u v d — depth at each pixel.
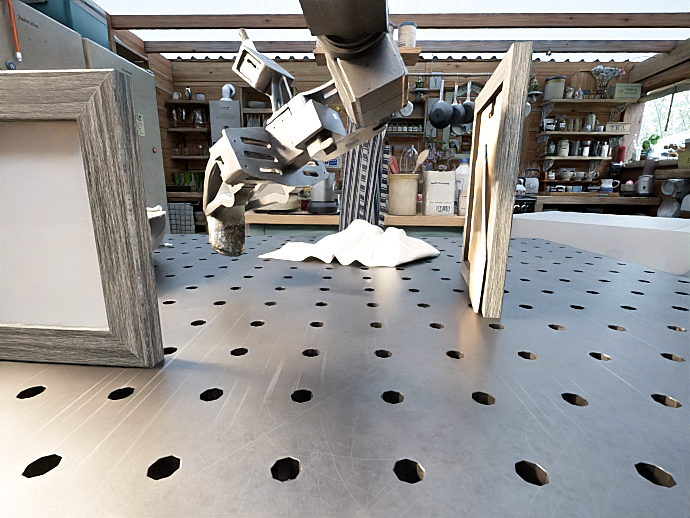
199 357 0.229
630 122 3.446
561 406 0.181
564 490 0.131
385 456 0.146
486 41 3.092
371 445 0.152
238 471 0.138
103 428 0.161
